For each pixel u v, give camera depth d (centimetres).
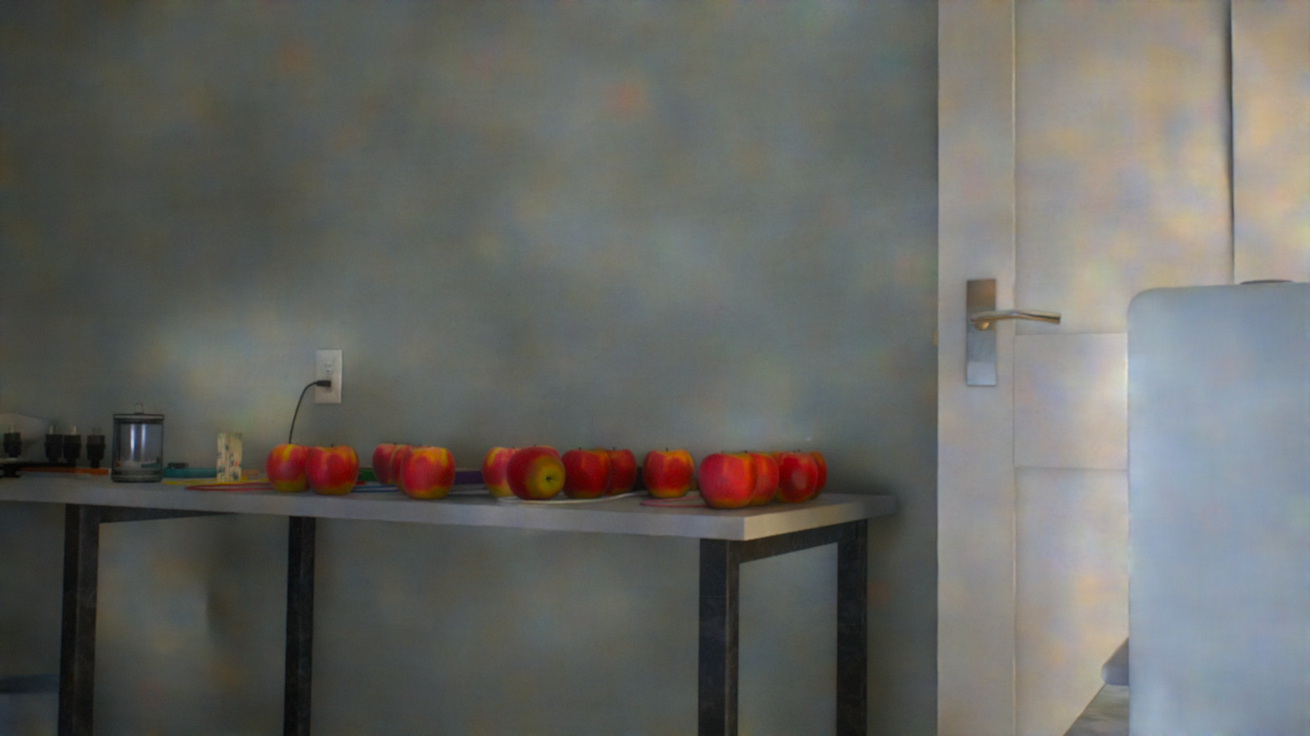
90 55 308.0
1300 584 36.8
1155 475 38.8
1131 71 168.7
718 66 229.3
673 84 233.4
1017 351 172.4
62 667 211.2
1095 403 167.4
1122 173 168.6
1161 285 165.6
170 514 228.7
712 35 230.2
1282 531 37.1
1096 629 167.3
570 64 244.0
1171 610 38.4
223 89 286.6
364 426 263.0
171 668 285.2
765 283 223.0
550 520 163.9
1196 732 37.9
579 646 236.7
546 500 175.2
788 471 180.3
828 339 217.1
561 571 239.3
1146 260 166.6
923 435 208.6
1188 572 38.2
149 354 293.5
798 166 221.2
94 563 213.3
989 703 171.8
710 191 228.8
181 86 292.9
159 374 291.6
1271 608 37.1
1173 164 165.7
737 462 165.9
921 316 209.8
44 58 315.9
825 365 217.1
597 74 241.1
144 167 297.3
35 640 306.8
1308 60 157.7
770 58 224.6
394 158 262.8
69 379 305.7
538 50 247.6
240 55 284.7
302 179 274.3
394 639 256.7
